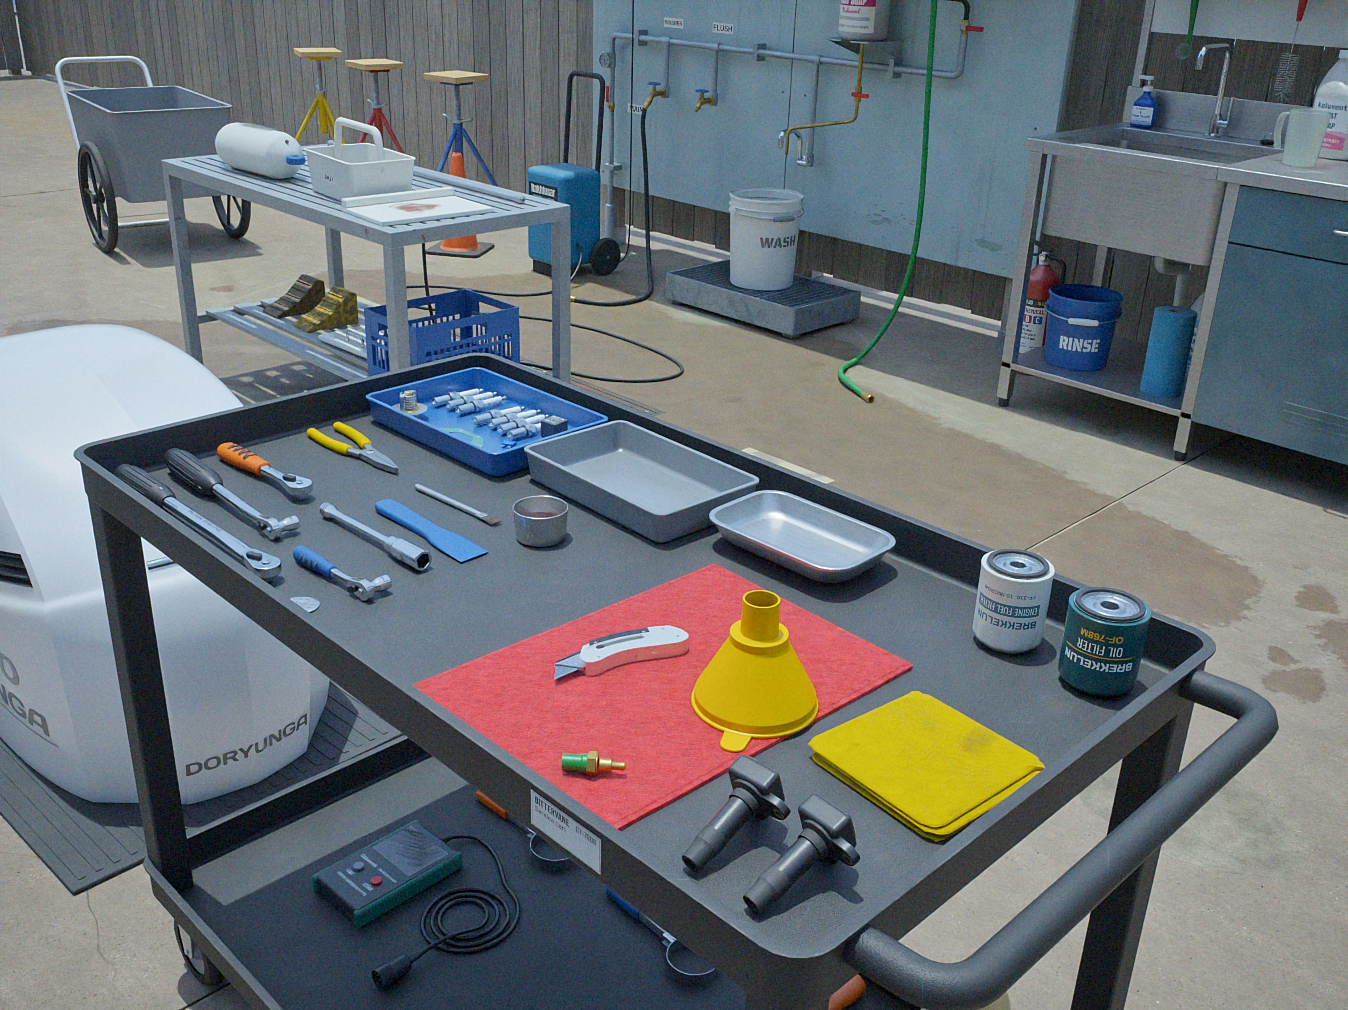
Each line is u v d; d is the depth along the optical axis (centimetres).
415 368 195.6
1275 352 371.8
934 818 106.2
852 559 149.7
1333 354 360.6
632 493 167.4
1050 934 90.6
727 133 568.3
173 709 221.2
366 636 133.0
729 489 166.6
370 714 260.1
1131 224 397.1
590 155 673.4
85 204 607.4
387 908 186.9
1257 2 408.0
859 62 494.9
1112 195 398.9
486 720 119.1
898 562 152.5
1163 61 450.8
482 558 150.0
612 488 168.6
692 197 593.8
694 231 634.7
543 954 180.8
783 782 112.7
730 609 139.9
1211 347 384.8
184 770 227.7
